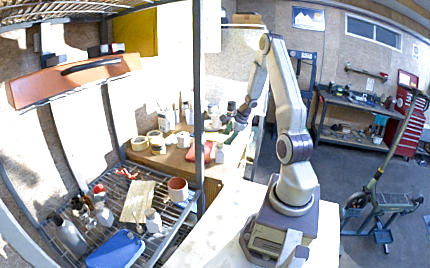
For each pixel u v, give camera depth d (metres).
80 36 0.590
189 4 0.833
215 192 0.819
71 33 0.544
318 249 0.431
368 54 2.063
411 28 1.308
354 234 1.067
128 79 0.928
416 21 1.147
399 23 1.435
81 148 0.703
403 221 0.909
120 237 0.496
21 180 0.415
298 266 0.184
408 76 1.701
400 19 1.402
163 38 0.705
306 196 0.351
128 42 0.731
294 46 2.647
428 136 1.467
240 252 0.477
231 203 0.684
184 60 1.467
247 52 1.487
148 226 0.527
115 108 0.837
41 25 0.380
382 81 2.077
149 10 0.631
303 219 0.353
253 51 1.462
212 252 0.483
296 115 0.381
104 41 0.685
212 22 1.163
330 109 2.754
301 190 0.341
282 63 0.413
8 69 0.332
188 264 0.442
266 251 0.401
